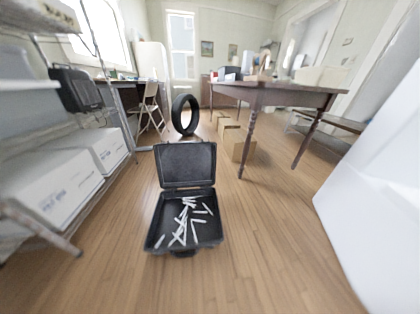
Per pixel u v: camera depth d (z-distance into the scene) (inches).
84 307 14.40
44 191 15.16
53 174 16.41
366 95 64.10
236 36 116.56
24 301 14.17
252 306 15.39
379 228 14.60
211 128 80.30
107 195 30.39
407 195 12.90
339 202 21.71
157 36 104.02
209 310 15.05
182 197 31.04
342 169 22.53
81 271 17.38
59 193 17.18
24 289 15.06
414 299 10.61
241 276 18.14
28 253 18.52
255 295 16.31
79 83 22.36
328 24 101.11
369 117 75.70
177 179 30.81
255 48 125.54
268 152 54.32
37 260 17.89
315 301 15.61
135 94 60.14
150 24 98.74
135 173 38.68
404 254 11.84
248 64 47.56
